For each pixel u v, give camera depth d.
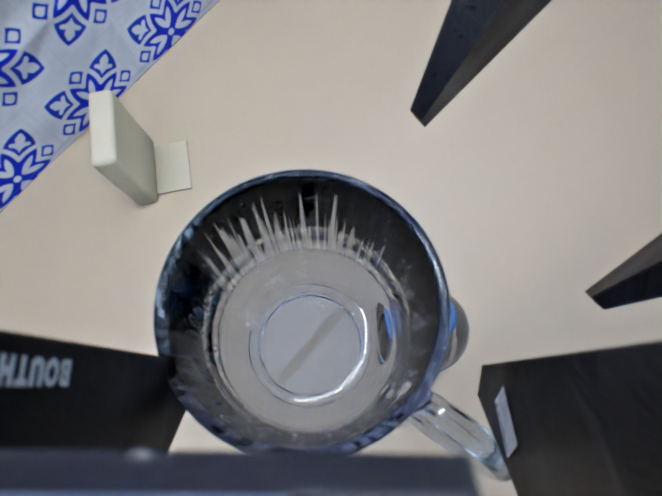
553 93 0.553
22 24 0.450
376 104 0.564
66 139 0.566
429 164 0.538
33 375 0.069
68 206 0.552
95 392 0.088
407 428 0.461
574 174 0.524
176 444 0.471
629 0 0.582
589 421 0.083
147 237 0.535
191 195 0.546
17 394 0.066
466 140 0.544
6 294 0.526
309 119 0.564
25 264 0.535
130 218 0.543
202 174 0.553
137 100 0.587
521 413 0.113
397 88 0.568
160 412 0.120
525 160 0.532
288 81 0.581
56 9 0.467
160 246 0.531
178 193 0.548
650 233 0.500
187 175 0.549
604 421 0.078
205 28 0.611
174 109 0.580
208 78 0.589
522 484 0.112
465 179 0.530
